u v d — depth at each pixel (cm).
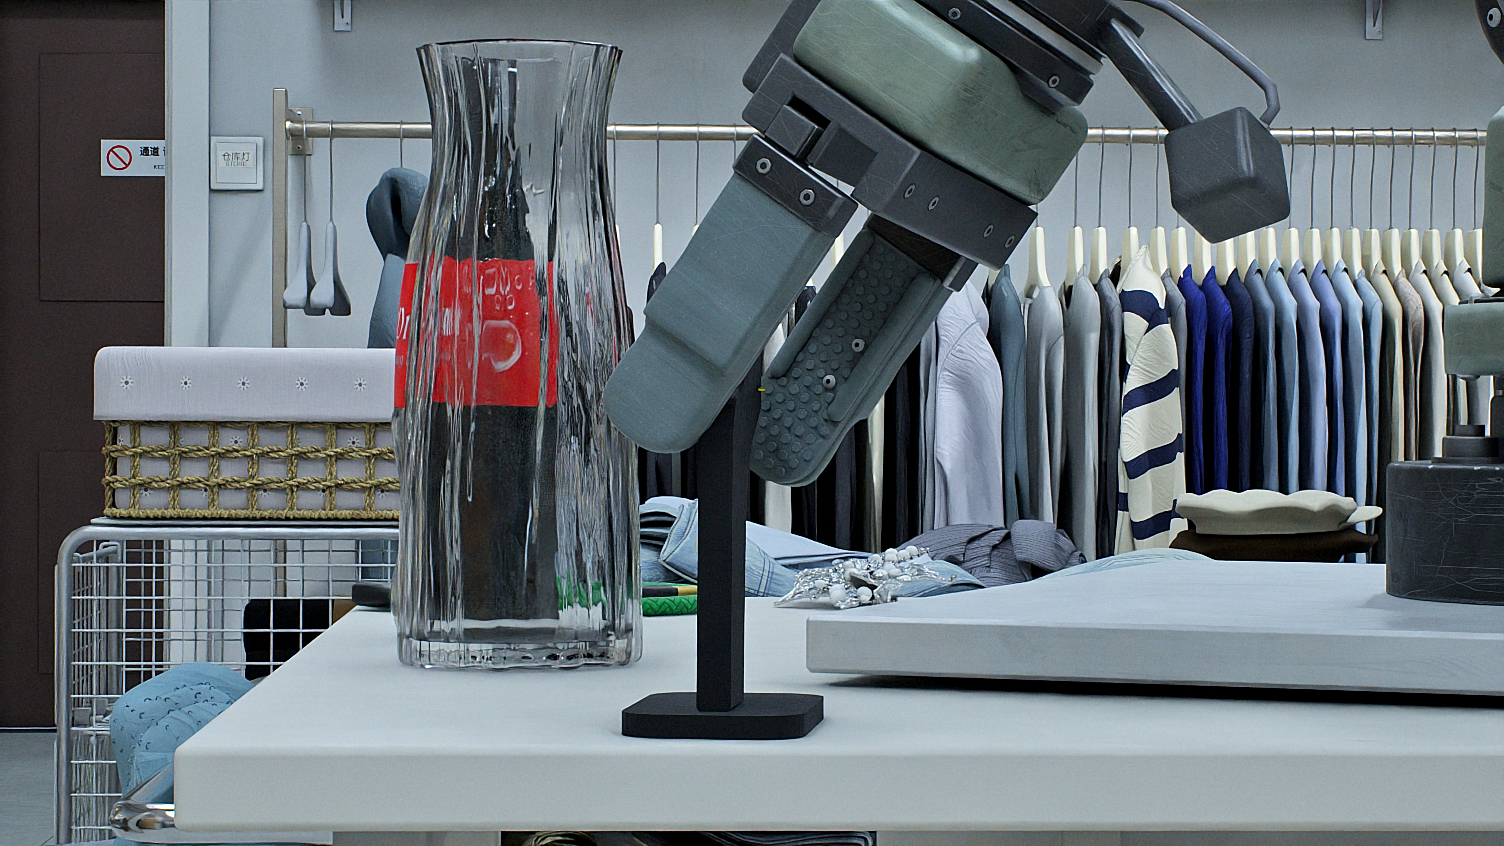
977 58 89.0
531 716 96.7
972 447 522.6
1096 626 104.3
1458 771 89.6
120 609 410.8
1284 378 527.5
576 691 105.3
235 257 571.5
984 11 90.7
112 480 371.9
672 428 90.9
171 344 569.8
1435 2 579.6
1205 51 578.0
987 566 424.8
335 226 540.8
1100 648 104.2
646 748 88.8
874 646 106.8
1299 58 578.7
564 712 98.1
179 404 370.5
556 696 103.5
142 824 100.7
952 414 519.1
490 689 106.0
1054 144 95.4
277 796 88.3
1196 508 425.5
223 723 94.3
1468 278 534.9
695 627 136.4
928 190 90.9
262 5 571.5
